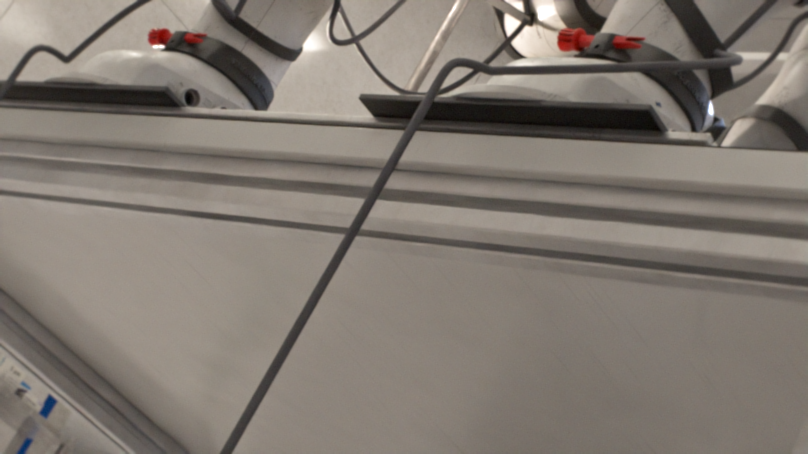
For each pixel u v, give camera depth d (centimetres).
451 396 179.8
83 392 235.2
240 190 151.0
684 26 147.5
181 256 182.7
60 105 176.6
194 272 184.9
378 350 178.6
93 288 206.0
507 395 172.2
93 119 169.2
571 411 167.8
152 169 161.0
